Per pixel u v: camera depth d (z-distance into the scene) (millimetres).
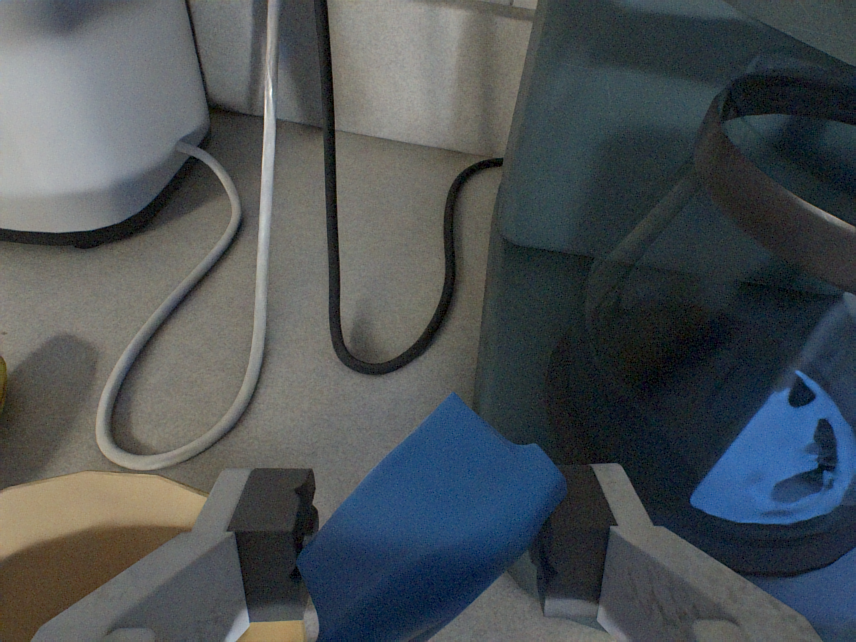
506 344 272
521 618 227
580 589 90
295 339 310
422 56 399
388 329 320
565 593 90
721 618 71
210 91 444
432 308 334
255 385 285
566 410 246
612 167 276
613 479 95
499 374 260
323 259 353
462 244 374
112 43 291
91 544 190
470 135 434
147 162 337
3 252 333
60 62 269
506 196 303
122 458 250
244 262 345
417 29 387
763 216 150
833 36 96
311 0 385
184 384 285
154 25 322
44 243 329
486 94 410
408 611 76
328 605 79
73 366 286
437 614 77
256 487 94
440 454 83
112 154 311
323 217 380
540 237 310
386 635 76
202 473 255
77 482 178
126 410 272
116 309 312
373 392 291
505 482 79
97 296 317
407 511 80
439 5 375
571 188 287
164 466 252
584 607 91
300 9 391
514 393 253
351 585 79
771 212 148
